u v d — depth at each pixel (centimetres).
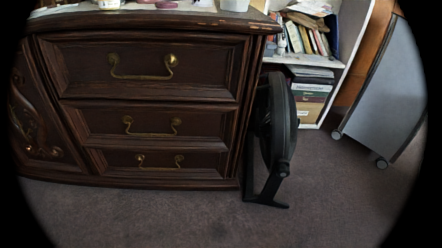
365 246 69.4
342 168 106.4
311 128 135.3
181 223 77.1
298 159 110.6
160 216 78.6
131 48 50.5
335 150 118.4
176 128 68.0
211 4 58.1
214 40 48.2
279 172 64.5
